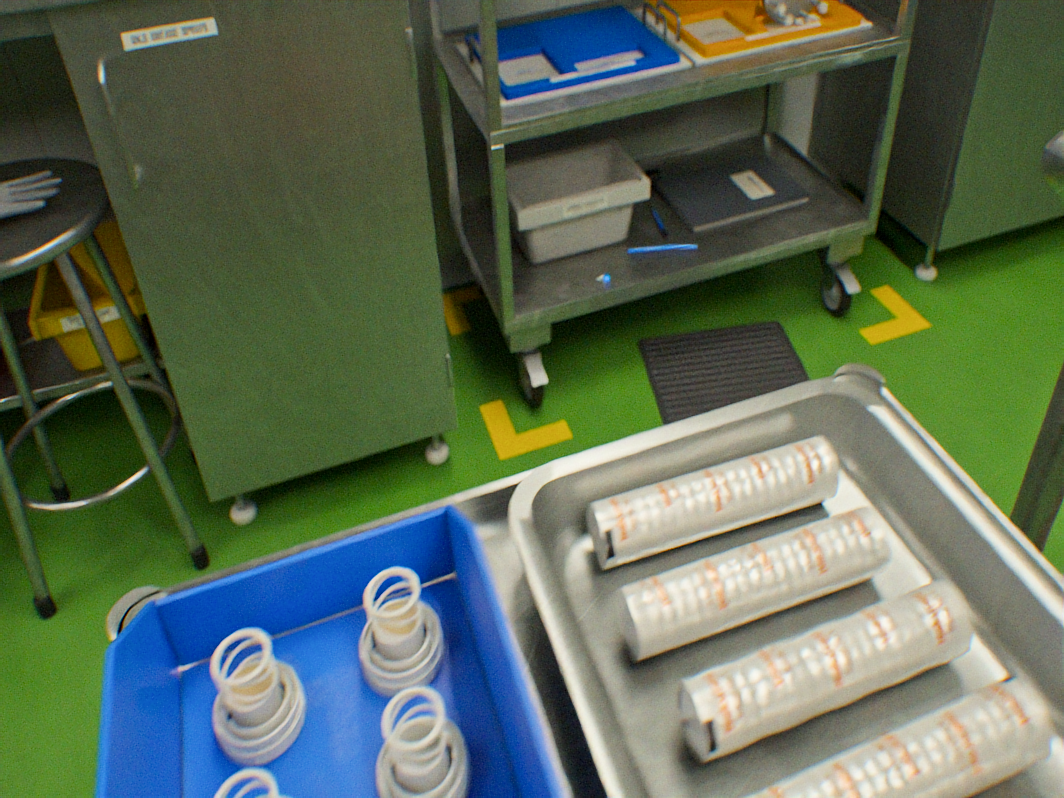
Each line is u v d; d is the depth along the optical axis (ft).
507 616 1.220
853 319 6.594
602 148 6.378
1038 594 1.077
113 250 5.976
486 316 6.887
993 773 0.960
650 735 1.078
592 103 5.133
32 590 5.152
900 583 1.221
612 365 6.359
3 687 4.690
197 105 3.967
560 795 0.768
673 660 1.151
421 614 1.164
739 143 7.252
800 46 5.576
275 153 4.192
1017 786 1.011
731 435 1.338
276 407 4.903
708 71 5.372
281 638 1.199
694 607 1.113
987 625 1.147
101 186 4.395
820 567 1.152
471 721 1.094
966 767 0.948
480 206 6.739
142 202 4.100
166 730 1.040
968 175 6.254
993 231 6.634
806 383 1.382
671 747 1.066
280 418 4.948
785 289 6.923
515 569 1.278
